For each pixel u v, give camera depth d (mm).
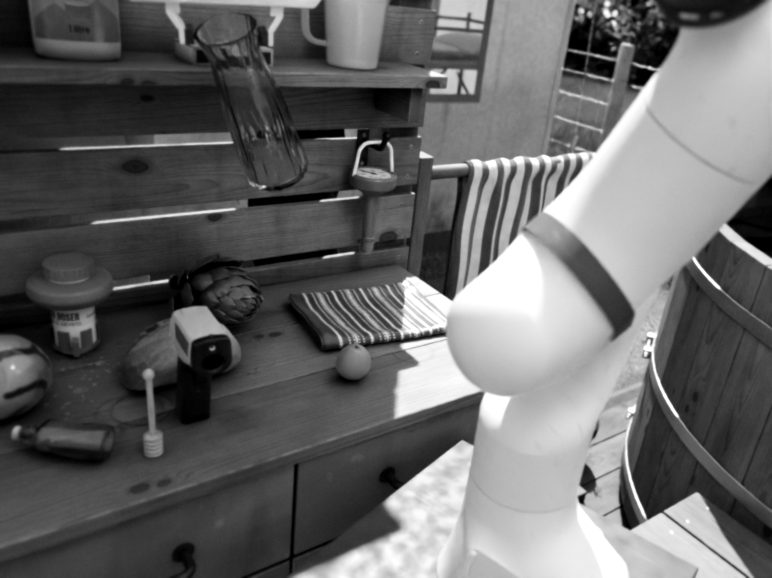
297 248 1233
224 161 1085
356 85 1023
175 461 790
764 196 2344
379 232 1330
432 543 798
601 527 857
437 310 1181
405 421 932
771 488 1475
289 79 957
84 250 1014
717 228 516
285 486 866
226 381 943
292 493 879
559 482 651
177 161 1041
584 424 643
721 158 464
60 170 950
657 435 1875
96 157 971
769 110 443
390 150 1210
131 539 758
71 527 691
